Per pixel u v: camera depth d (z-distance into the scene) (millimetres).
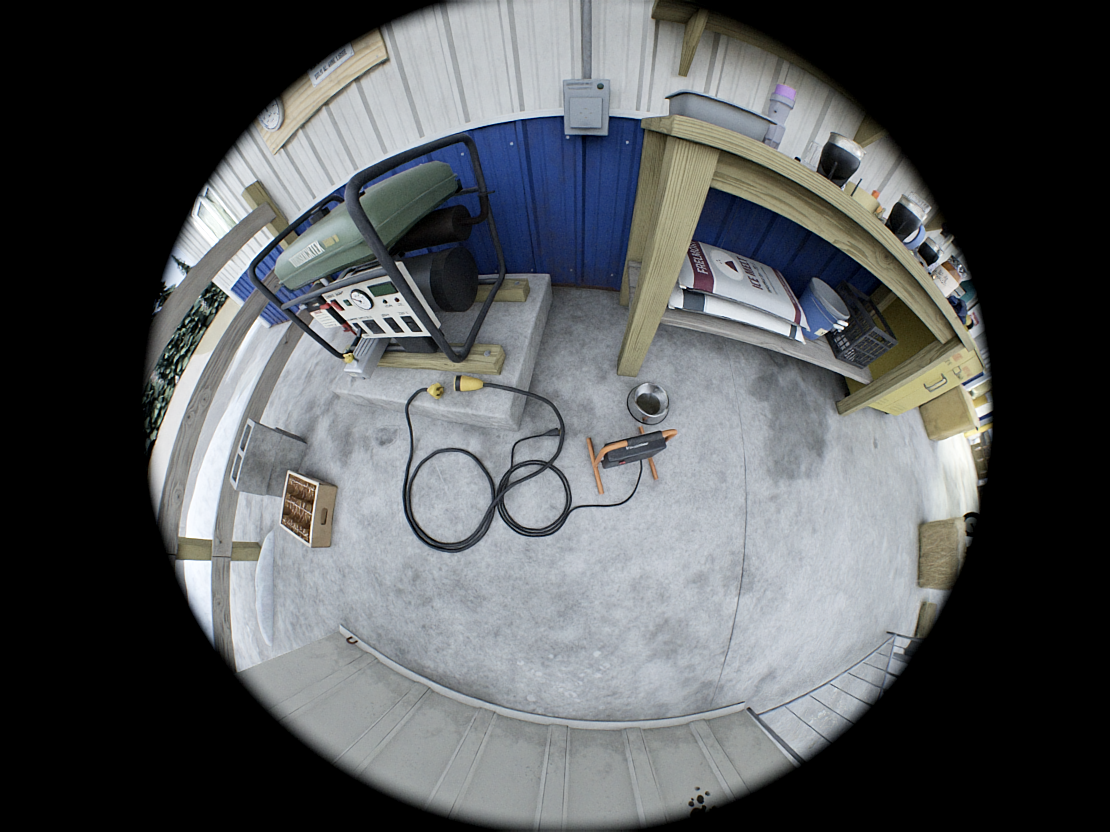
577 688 491
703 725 309
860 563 500
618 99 350
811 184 163
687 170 262
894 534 483
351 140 347
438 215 549
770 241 674
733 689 397
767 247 707
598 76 279
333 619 523
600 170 626
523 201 788
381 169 212
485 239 986
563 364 1032
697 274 634
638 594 650
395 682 399
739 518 728
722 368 1005
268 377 753
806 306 653
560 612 635
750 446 843
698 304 701
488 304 831
